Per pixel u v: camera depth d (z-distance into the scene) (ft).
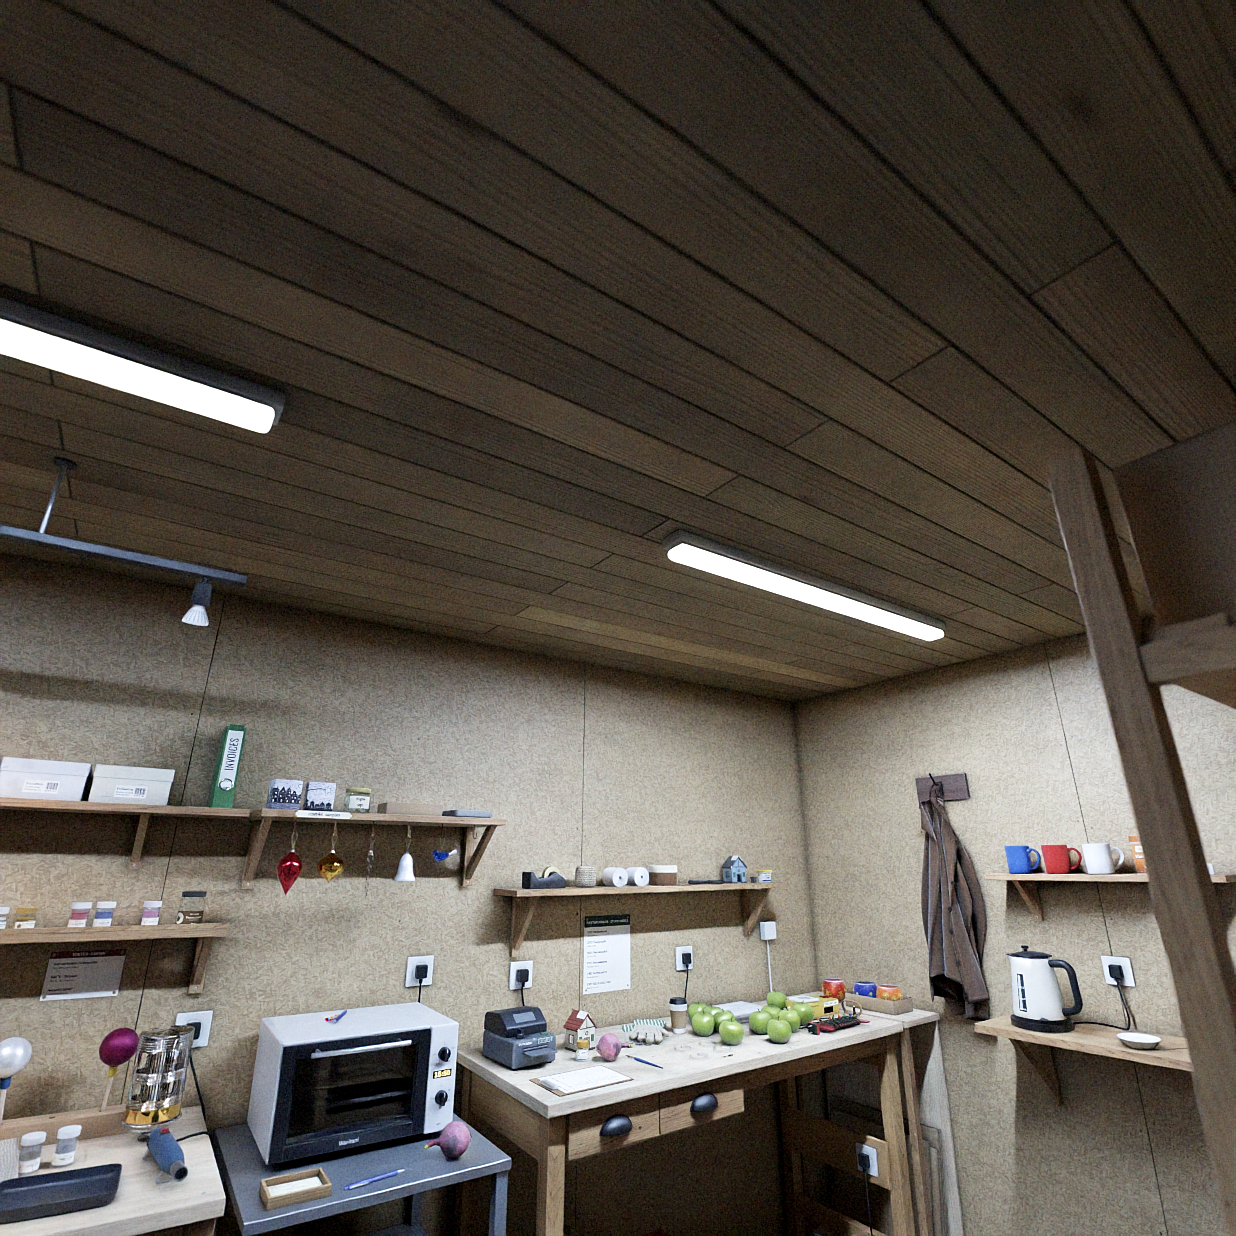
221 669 6.574
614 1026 7.820
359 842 6.852
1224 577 2.418
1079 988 7.196
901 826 9.327
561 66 2.218
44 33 2.089
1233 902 6.301
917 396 3.836
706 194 2.662
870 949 9.325
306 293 3.132
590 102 2.329
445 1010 6.855
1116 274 3.002
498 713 8.181
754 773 10.399
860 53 2.173
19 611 5.772
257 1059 5.643
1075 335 3.367
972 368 3.610
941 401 3.877
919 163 2.529
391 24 2.096
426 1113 5.421
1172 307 3.188
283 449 4.345
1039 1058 7.363
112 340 3.348
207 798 6.196
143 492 4.851
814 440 4.252
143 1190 4.050
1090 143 2.439
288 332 3.368
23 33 2.087
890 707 9.853
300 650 7.059
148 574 6.276
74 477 4.663
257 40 2.131
